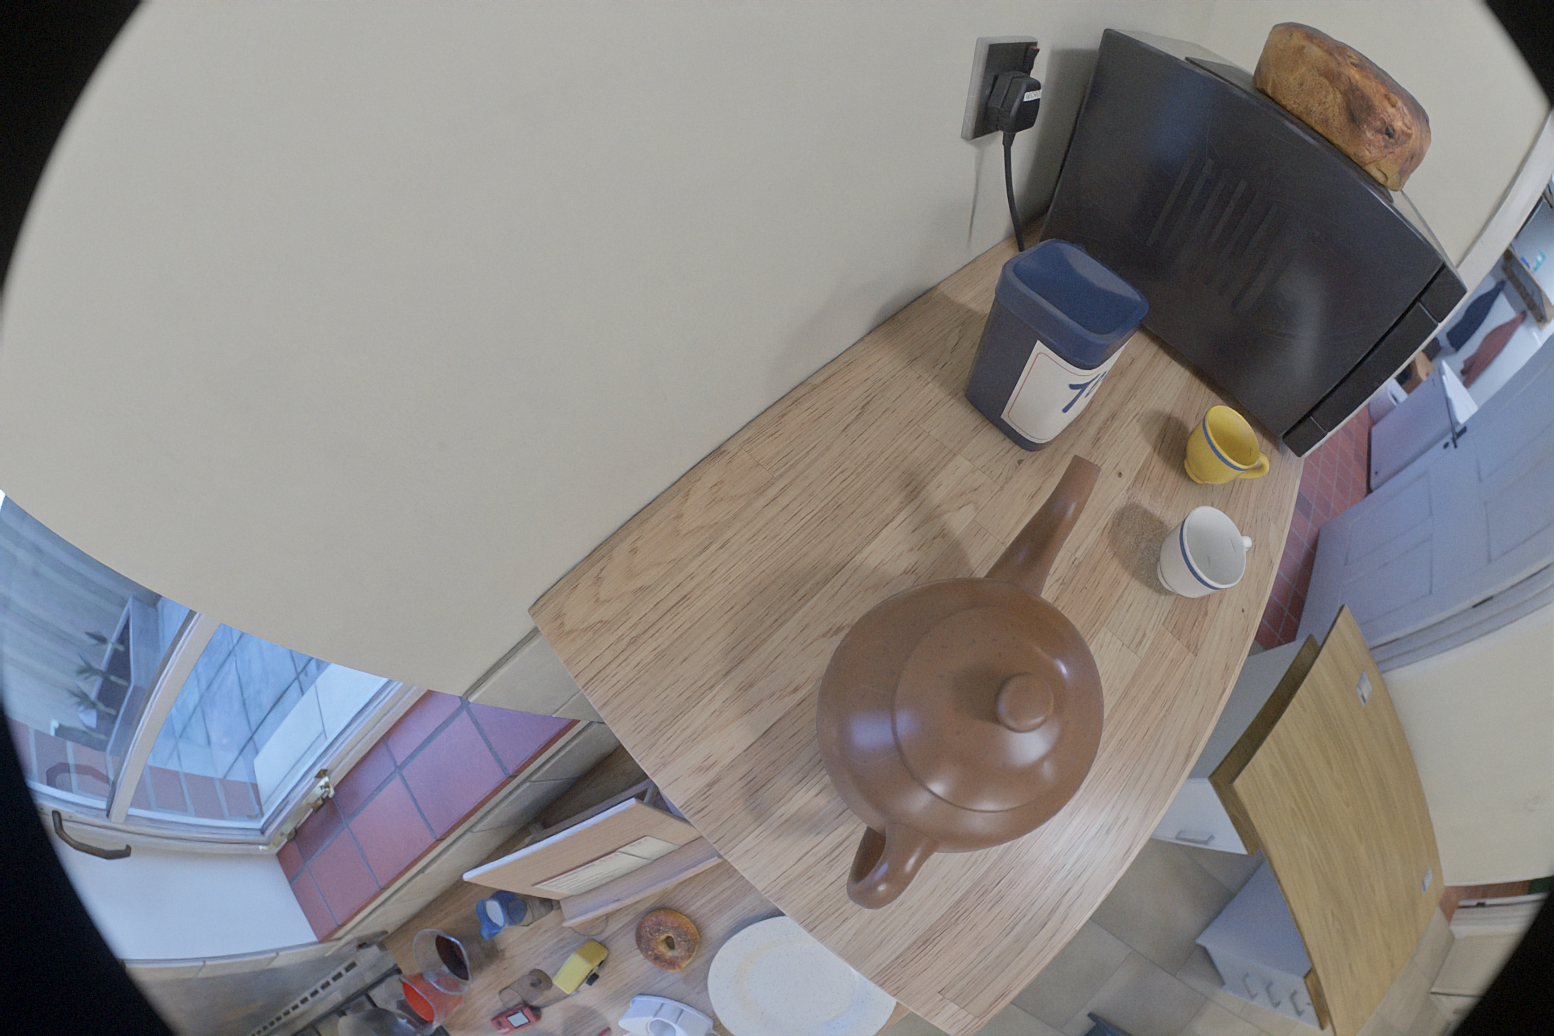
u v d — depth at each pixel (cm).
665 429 31.1
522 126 12.5
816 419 37.7
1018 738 15.8
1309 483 187.3
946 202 36.2
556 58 11.3
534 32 10.0
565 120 13.5
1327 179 18.2
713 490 35.1
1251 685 105.4
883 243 34.4
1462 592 62.9
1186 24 41.4
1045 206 52.0
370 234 10.8
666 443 32.2
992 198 41.2
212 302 7.0
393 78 7.8
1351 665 77.7
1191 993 87.7
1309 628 144.5
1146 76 24.2
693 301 25.4
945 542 33.1
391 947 43.6
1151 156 29.2
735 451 36.5
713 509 34.4
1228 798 79.5
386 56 7.1
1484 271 26.4
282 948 21.0
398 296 13.2
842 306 36.5
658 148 17.2
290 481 12.9
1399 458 158.1
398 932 45.7
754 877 23.6
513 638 32.2
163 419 6.8
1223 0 40.0
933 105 26.3
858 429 37.2
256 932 18.9
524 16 9.3
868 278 36.4
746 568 32.4
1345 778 64.4
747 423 38.1
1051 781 15.7
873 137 25.3
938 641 18.3
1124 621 30.0
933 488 34.9
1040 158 42.1
